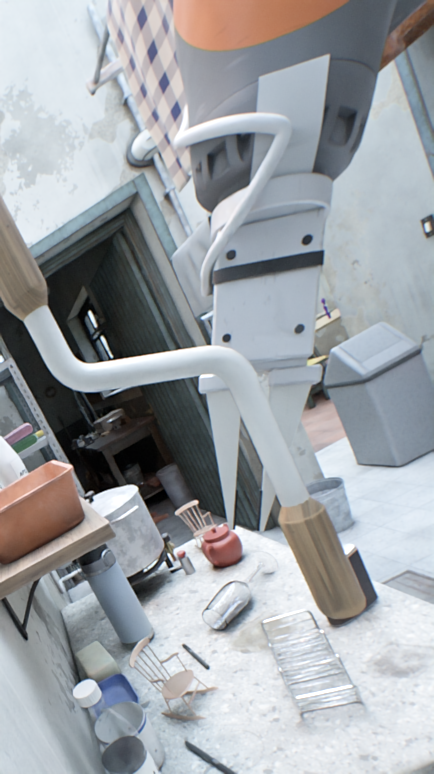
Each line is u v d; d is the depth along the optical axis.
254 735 0.649
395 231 2.785
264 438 0.300
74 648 1.155
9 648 0.587
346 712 0.605
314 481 2.685
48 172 2.438
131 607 0.979
